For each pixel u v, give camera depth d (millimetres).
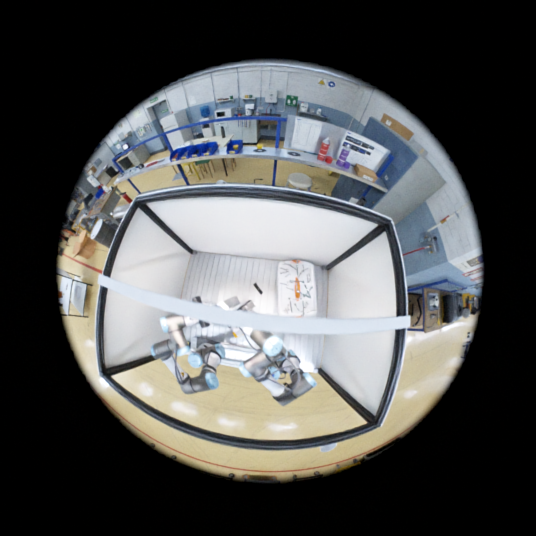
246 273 1020
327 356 790
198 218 590
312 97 1578
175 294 859
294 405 1428
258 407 1403
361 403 342
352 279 691
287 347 877
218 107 1951
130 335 423
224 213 550
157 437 846
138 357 444
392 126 578
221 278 1000
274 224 603
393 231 389
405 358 1600
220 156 883
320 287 1004
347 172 878
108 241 1603
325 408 1400
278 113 2218
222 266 1013
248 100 1827
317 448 1078
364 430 188
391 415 1187
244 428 1253
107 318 300
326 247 746
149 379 1344
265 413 1372
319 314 948
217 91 1428
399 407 1230
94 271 1749
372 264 531
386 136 665
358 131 1660
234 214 554
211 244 879
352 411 1347
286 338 894
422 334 1727
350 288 700
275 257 994
